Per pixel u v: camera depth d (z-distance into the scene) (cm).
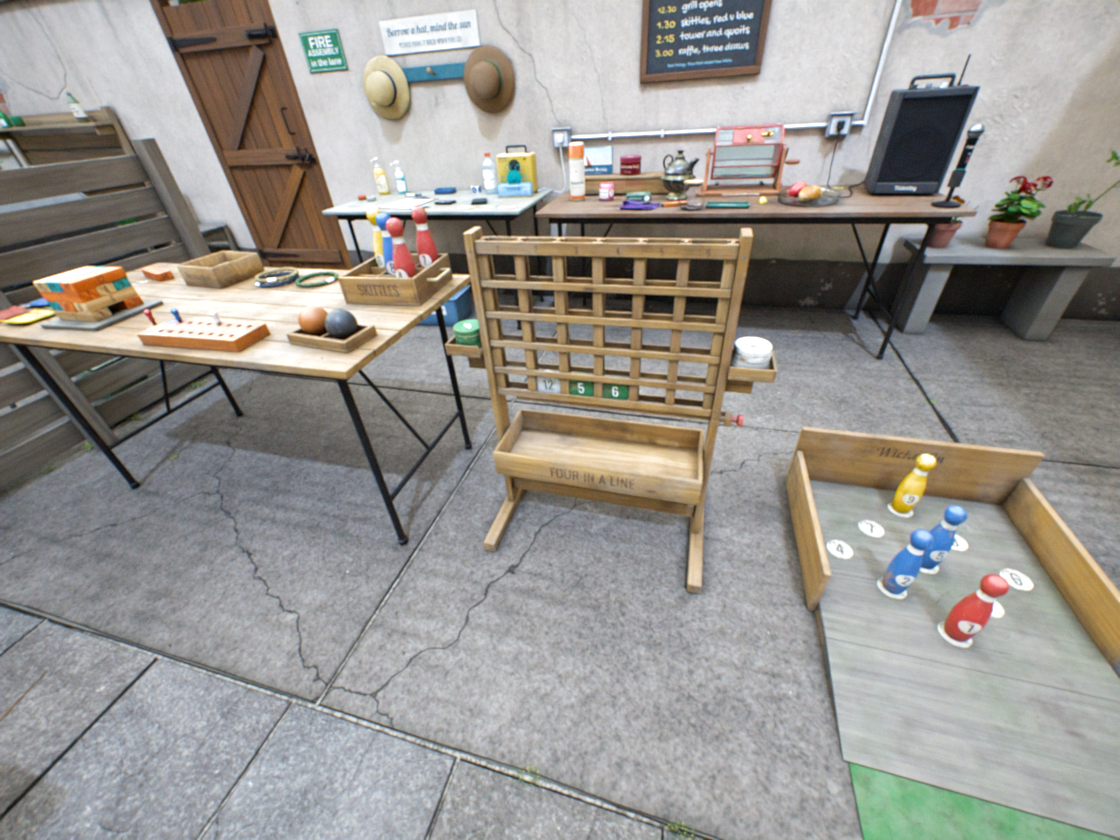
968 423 193.1
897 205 205.6
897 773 98.2
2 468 186.6
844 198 223.8
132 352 124.8
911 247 253.0
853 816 93.4
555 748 105.8
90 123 348.3
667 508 149.0
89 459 209.0
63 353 200.5
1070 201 236.9
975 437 185.7
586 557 148.6
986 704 105.3
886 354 244.2
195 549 161.4
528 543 154.7
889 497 156.2
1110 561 137.0
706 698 112.5
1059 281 229.5
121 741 112.8
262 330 124.5
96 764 109.1
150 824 99.2
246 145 347.0
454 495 176.3
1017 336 251.6
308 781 103.6
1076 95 215.7
